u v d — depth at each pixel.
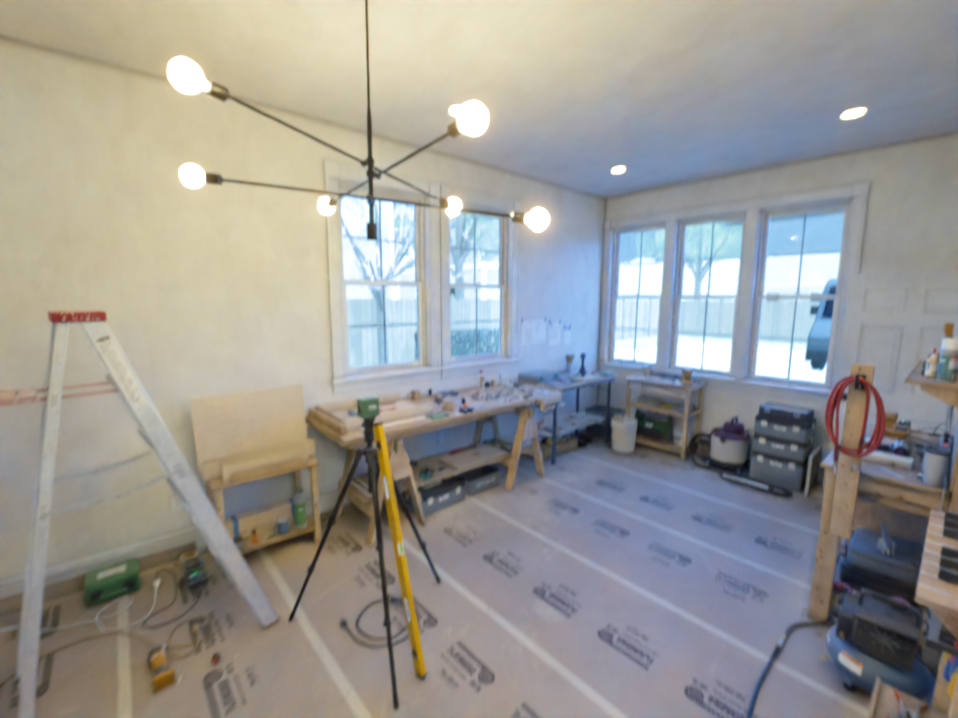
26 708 1.640
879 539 2.487
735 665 2.075
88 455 2.562
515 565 2.885
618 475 4.378
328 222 3.345
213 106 2.784
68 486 2.515
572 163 4.272
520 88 2.750
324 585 2.667
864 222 3.778
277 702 1.875
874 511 2.626
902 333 3.559
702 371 5.073
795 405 4.321
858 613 1.890
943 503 1.969
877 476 2.110
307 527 3.088
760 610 2.449
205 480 2.722
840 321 3.979
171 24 2.079
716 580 2.721
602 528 3.357
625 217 5.550
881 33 2.107
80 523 2.568
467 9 1.990
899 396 3.605
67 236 2.398
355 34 2.181
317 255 3.338
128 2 1.913
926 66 2.392
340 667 2.065
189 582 2.607
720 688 1.949
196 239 2.808
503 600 2.544
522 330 4.950
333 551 3.033
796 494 3.935
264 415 3.111
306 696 1.907
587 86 2.716
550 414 5.460
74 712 1.800
